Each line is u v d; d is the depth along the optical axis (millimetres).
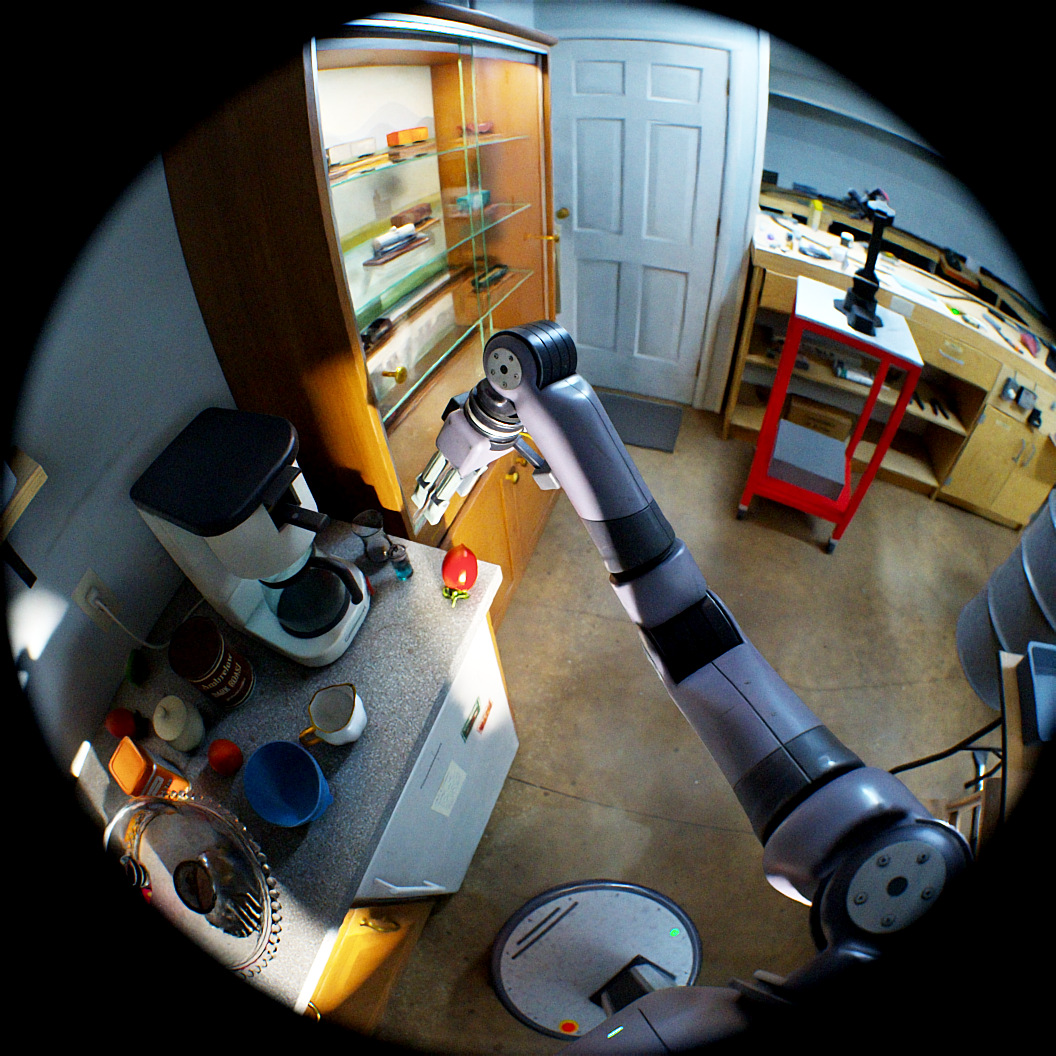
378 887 581
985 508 1942
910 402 1855
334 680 672
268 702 640
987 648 1338
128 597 651
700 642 419
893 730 1375
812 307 1367
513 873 1190
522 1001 738
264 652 697
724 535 2011
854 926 138
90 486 533
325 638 675
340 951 520
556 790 1370
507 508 1461
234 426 541
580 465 421
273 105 350
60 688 475
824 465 1827
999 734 1238
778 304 1760
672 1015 177
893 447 2232
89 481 529
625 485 426
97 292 430
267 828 508
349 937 552
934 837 153
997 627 1283
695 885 1130
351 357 659
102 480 558
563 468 430
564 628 1753
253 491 460
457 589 743
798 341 1388
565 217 1974
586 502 433
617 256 2102
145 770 436
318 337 646
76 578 523
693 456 2335
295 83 325
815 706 1489
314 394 743
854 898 153
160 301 569
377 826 534
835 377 1971
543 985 772
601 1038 191
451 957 987
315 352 671
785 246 1697
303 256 538
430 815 762
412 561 817
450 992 897
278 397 778
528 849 1243
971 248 2806
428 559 819
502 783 1329
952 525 2009
